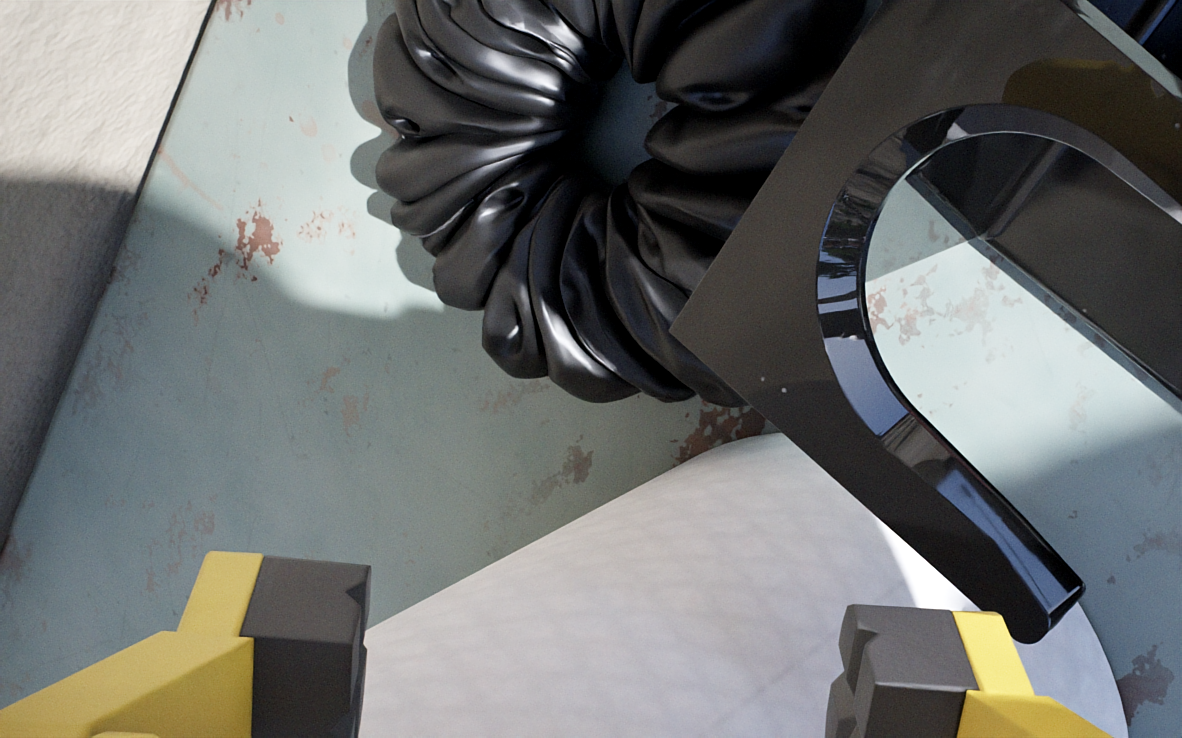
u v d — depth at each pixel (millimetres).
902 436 236
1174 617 337
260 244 425
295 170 414
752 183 332
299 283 422
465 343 403
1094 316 321
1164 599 337
